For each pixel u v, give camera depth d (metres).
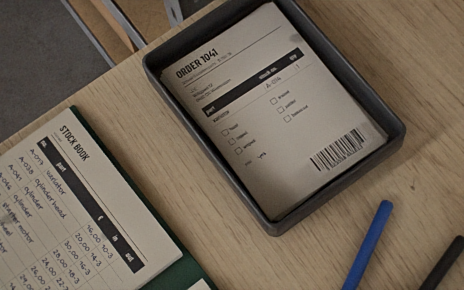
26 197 0.659
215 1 0.720
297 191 0.649
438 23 0.699
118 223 0.647
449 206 0.645
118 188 0.656
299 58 0.687
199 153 0.674
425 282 0.618
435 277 0.617
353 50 0.696
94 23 1.621
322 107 0.671
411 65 0.687
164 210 0.659
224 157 0.666
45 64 1.726
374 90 0.650
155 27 1.109
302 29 0.699
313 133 0.664
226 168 0.636
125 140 0.682
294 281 0.633
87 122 0.687
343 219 0.647
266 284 0.634
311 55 0.687
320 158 0.656
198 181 0.666
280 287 0.633
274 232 0.630
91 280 0.633
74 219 0.650
